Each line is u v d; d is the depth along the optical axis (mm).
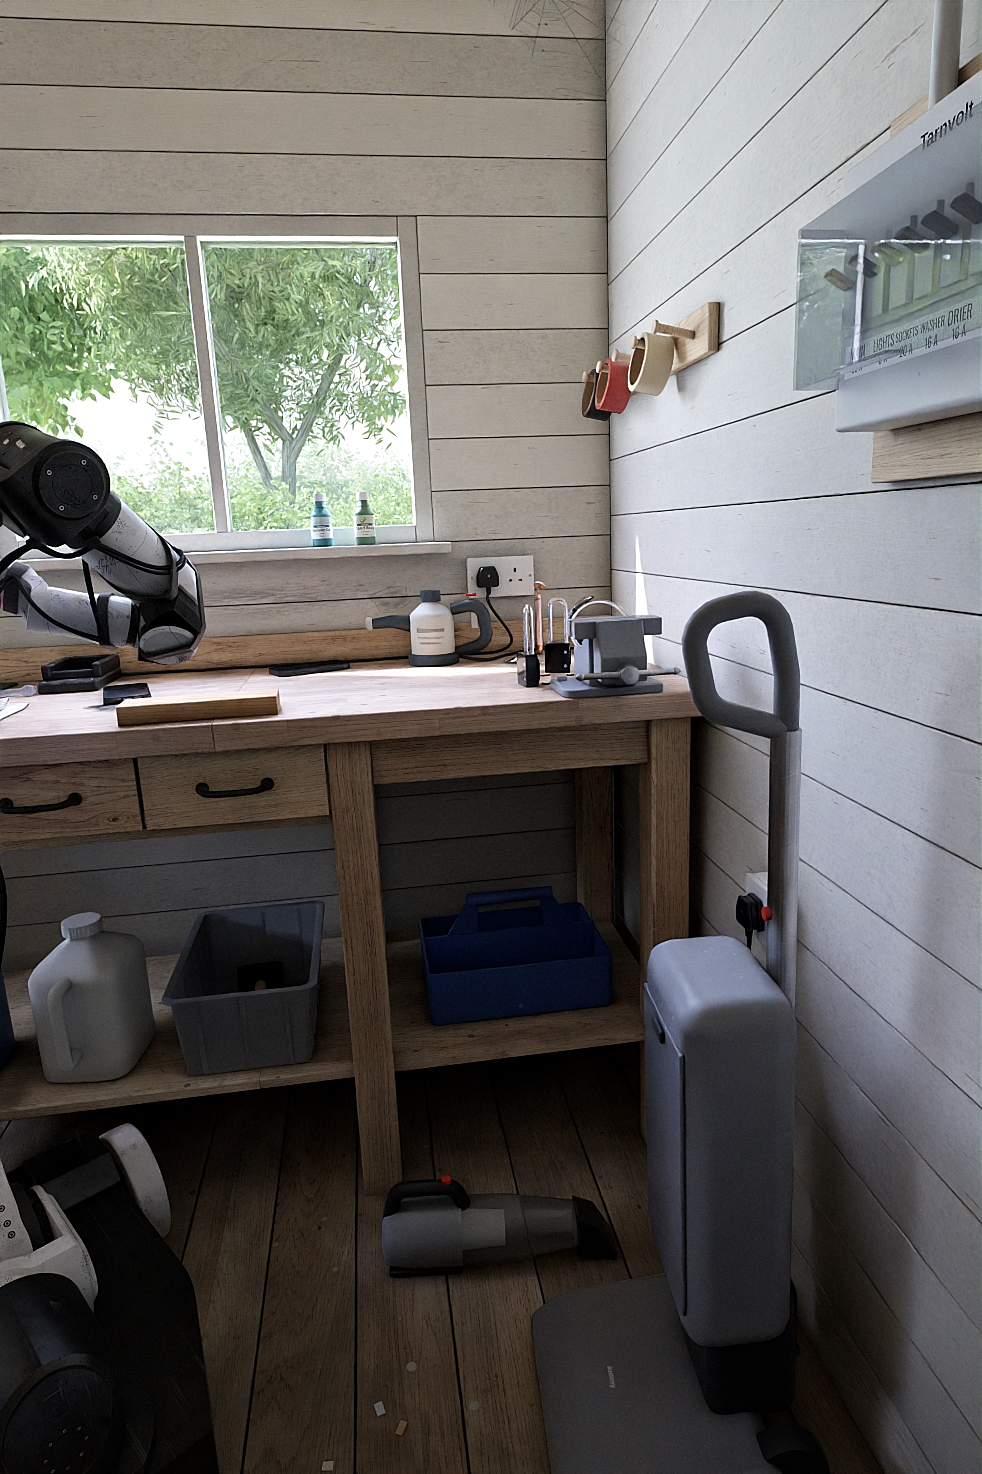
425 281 1803
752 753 1315
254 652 1896
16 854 1934
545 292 1843
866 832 1021
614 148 1754
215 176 1706
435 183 1766
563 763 1474
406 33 1701
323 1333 1315
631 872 2009
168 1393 1053
